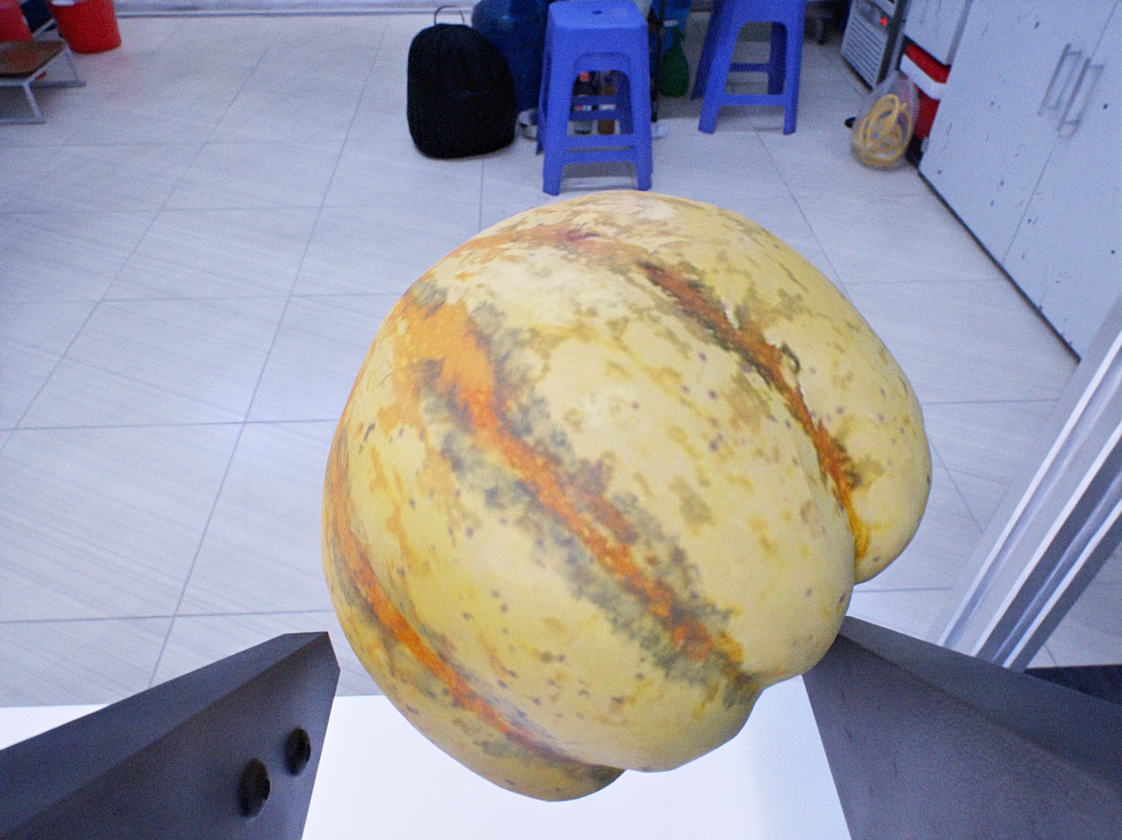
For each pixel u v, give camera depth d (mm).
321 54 3604
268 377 1910
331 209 2528
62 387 1883
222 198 2583
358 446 104
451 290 108
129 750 67
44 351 1985
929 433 1767
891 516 98
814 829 362
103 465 1694
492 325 97
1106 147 1809
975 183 2335
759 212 2513
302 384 1891
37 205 2548
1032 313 2106
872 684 94
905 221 2471
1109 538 294
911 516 100
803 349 98
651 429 86
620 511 86
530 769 101
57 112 3111
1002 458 1709
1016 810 65
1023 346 2000
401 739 393
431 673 100
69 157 2811
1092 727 65
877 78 2988
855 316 106
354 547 104
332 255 2322
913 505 100
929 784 80
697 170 2733
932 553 1521
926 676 82
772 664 91
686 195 2598
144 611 1425
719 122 3038
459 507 89
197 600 1442
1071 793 58
